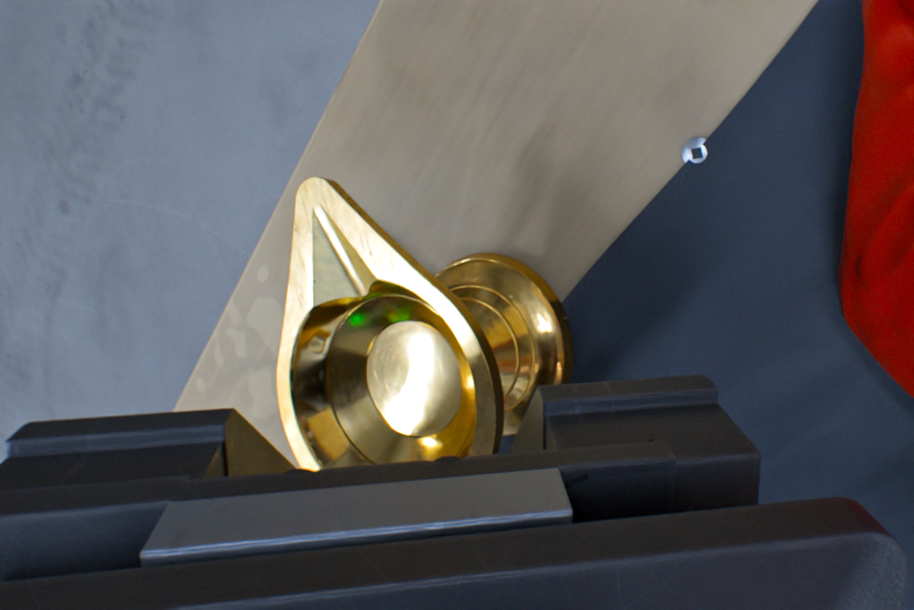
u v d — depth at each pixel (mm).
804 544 69
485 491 77
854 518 73
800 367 168
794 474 171
